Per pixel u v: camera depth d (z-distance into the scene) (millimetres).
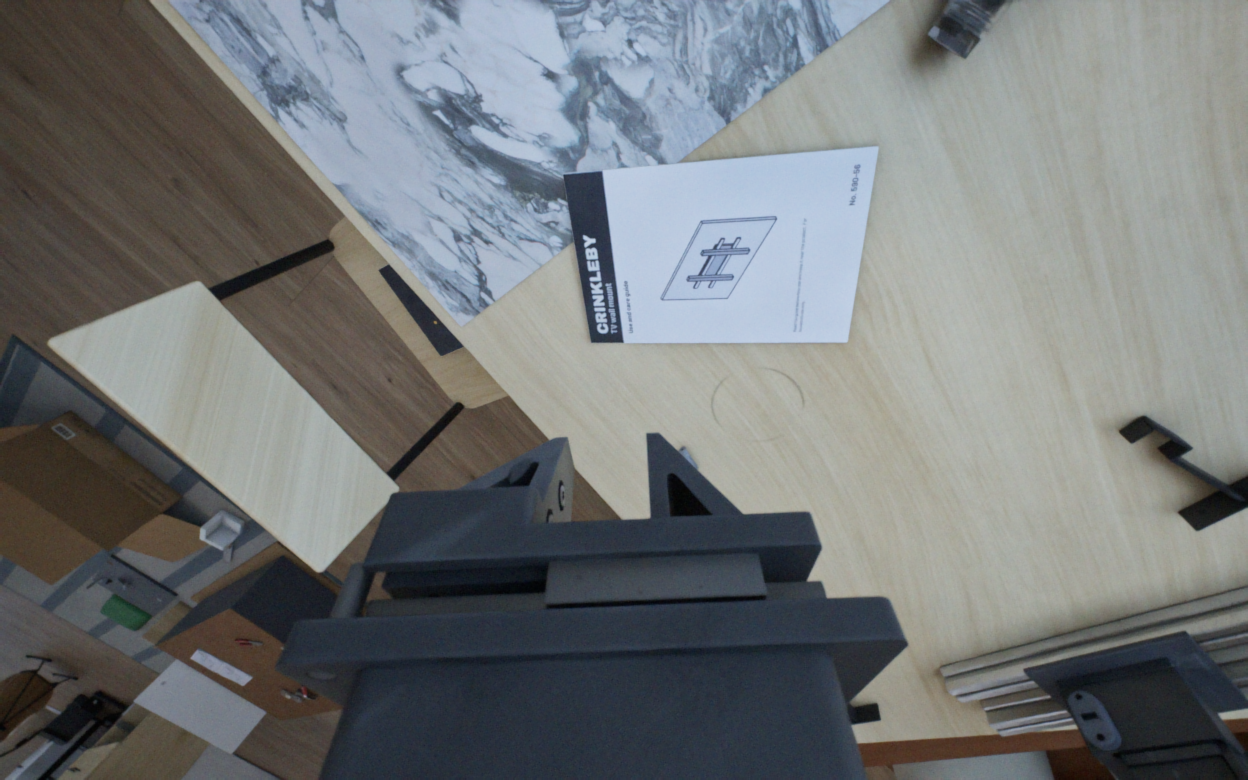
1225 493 370
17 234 1507
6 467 1729
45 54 1164
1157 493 400
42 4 1100
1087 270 322
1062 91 275
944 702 622
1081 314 337
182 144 1222
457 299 433
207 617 2211
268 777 4812
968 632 540
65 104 1227
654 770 69
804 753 69
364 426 1674
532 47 314
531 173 359
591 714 74
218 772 4554
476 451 1629
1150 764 423
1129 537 429
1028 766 1053
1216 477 383
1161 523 415
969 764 1063
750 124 315
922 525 469
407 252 416
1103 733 443
